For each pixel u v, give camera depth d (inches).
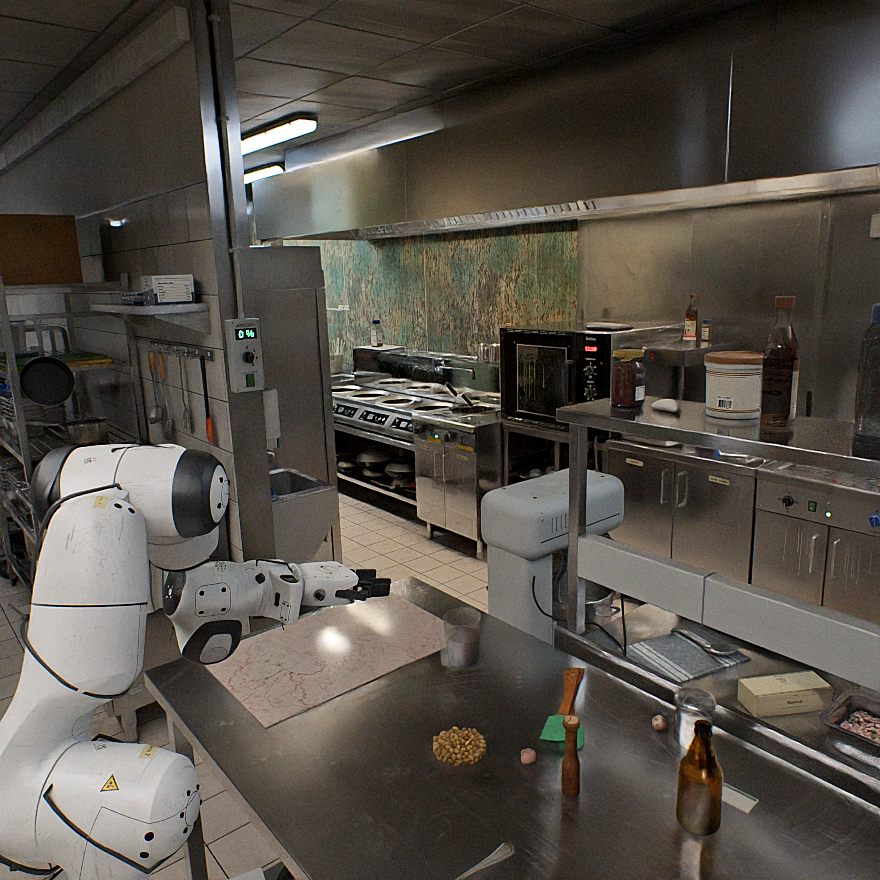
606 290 175.58
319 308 140.40
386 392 227.83
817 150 95.27
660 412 60.50
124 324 140.72
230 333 103.53
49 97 152.82
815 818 45.57
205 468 32.44
